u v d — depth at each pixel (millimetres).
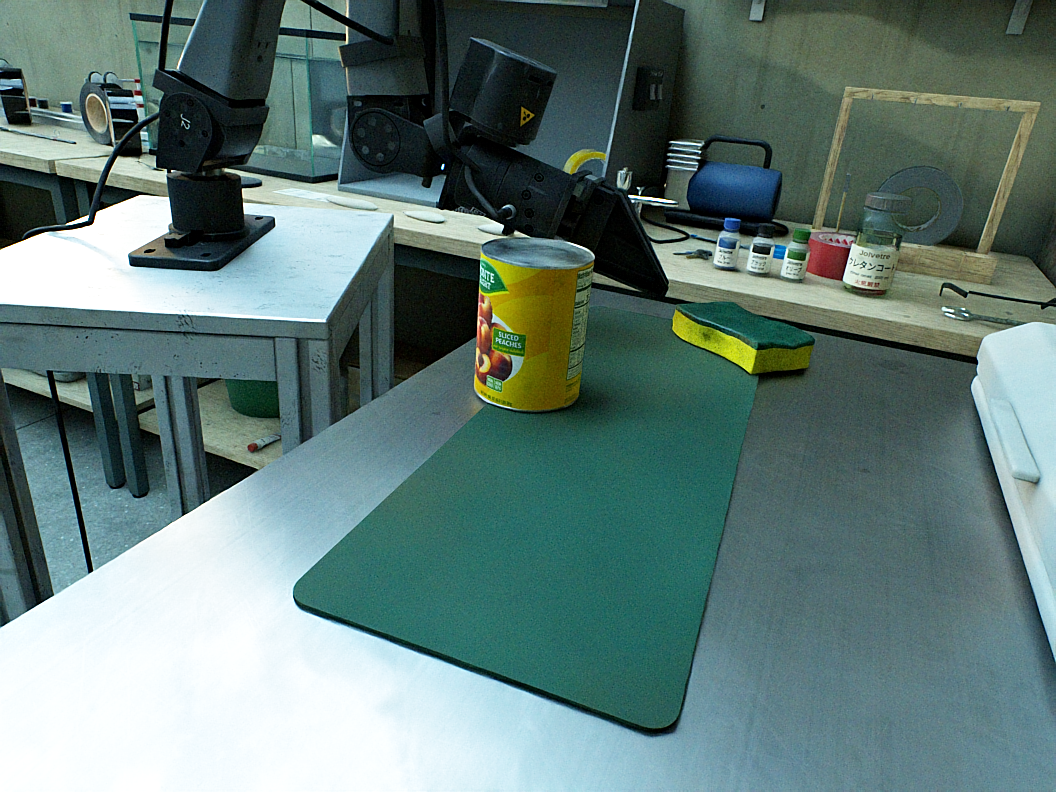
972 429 525
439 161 616
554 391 484
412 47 594
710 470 435
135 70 2098
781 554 368
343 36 1450
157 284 587
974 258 1140
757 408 528
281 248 716
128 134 708
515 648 292
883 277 1002
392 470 410
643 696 275
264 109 668
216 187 668
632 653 294
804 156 1470
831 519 401
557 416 484
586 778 244
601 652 293
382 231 820
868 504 419
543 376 476
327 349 553
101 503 1754
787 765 256
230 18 592
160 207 832
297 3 1815
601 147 1498
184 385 946
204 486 1035
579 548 355
